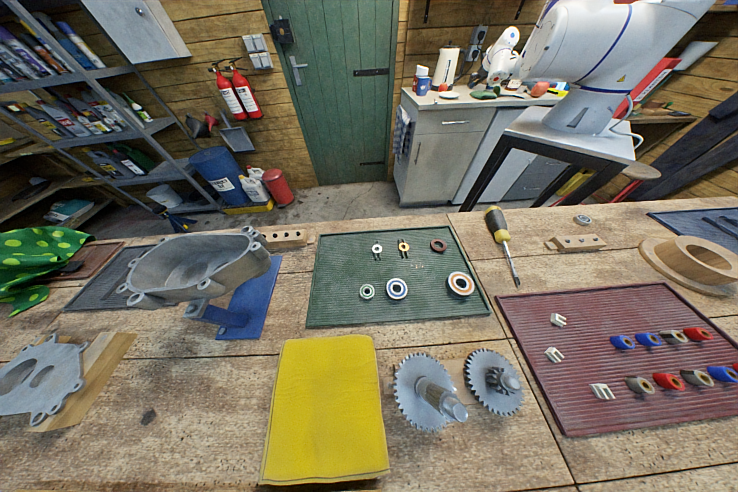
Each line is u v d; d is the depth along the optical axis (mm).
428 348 242
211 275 181
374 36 1068
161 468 179
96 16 839
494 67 886
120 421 205
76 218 1660
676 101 1146
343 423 175
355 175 1949
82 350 229
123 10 833
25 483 173
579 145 489
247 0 919
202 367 239
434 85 1127
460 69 1082
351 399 187
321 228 401
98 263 370
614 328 237
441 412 116
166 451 187
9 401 193
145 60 992
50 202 1758
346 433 171
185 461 182
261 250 208
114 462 183
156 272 216
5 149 1265
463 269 313
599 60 425
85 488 171
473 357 208
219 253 251
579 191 543
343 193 1930
